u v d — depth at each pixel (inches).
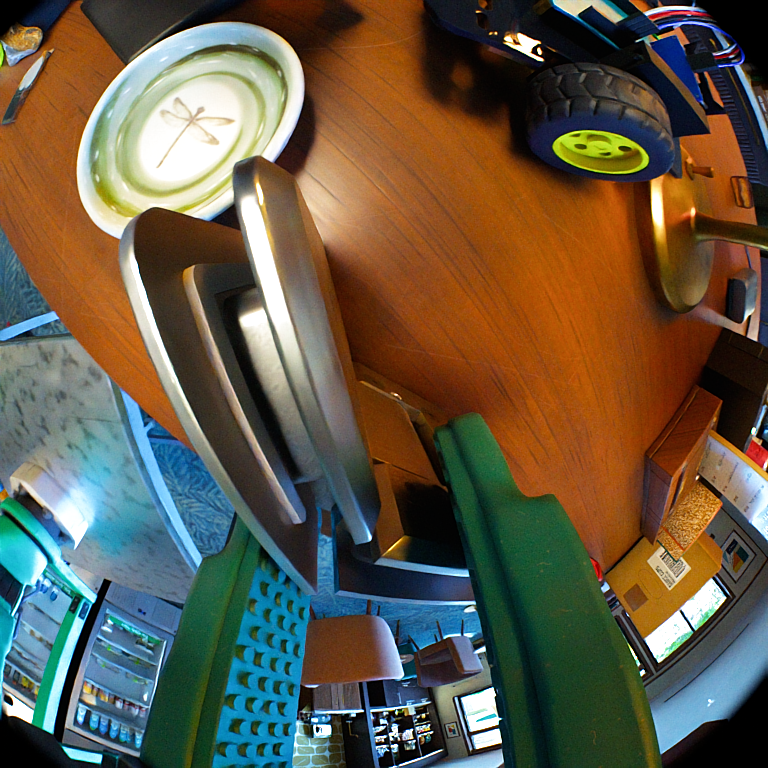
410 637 96.25
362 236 3.99
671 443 6.70
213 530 54.17
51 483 9.41
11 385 7.22
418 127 3.33
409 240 4.09
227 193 2.71
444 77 2.90
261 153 2.62
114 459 9.65
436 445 2.09
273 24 2.08
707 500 6.81
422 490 2.25
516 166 3.66
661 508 7.64
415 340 4.74
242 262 2.00
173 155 2.74
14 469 9.12
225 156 2.91
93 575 51.43
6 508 5.86
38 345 7.02
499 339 4.91
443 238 4.12
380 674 43.29
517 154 3.56
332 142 3.34
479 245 4.21
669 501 7.09
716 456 5.58
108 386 8.36
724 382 5.49
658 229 3.58
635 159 2.22
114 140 2.23
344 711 78.67
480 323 4.75
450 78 2.91
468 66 2.78
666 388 6.42
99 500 10.58
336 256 4.07
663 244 3.67
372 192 3.73
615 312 4.99
